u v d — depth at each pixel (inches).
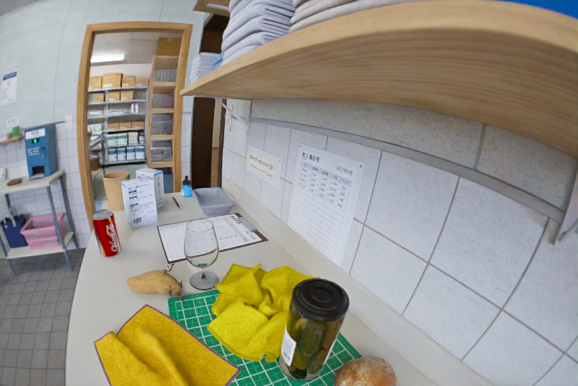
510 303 8.17
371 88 9.94
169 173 120.42
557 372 4.15
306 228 23.46
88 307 12.93
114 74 133.40
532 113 3.95
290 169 24.97
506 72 2.79
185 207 33.31
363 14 3.74
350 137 17.18
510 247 8.41
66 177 53.23
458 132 10.39
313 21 6.97
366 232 17.27
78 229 61.30
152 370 10.45
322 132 19.75
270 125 27.53
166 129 114.81
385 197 15.46
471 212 10.38
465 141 10.13
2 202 36.28
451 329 11.38
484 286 9.71
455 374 10.06
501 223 8.86
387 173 15.07
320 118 19.99
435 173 12.08
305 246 23.03
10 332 21.33
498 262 9.02
